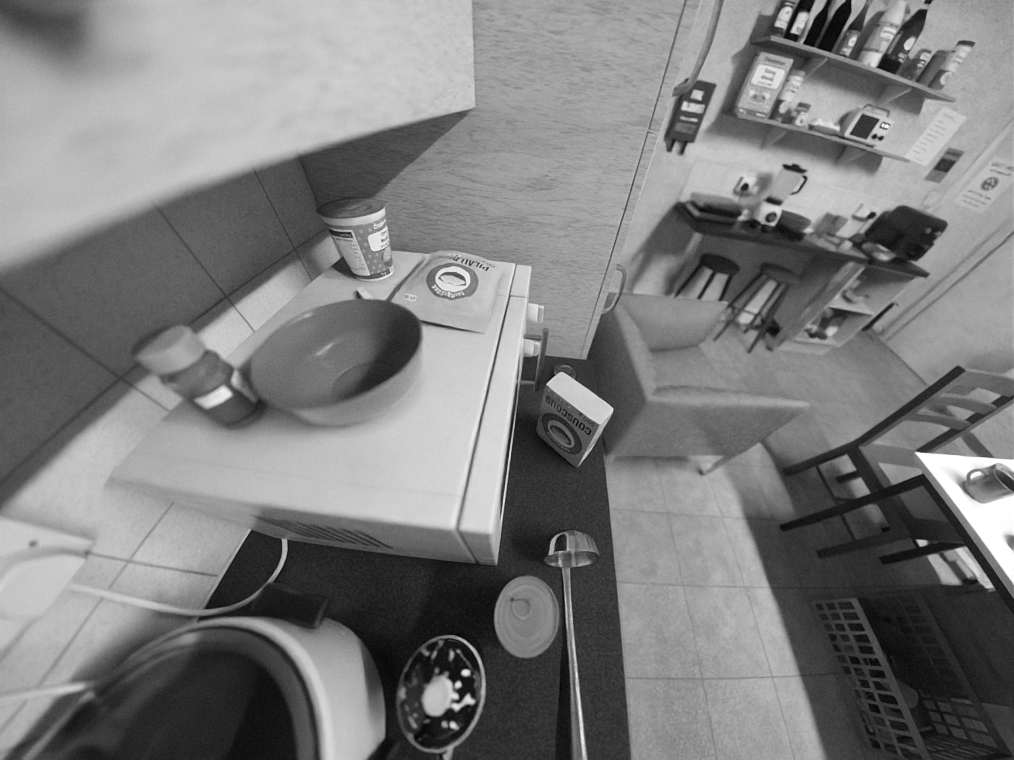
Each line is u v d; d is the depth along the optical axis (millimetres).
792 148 1597
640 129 381
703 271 2276
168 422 245
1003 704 710
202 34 71
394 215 496
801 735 842
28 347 184
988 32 1063
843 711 883
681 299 1376
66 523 212
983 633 810
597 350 1412
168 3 61
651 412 951
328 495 220
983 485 699
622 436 1082
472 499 232
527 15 303
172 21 63
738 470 1545
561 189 449
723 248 2118
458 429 273
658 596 1117
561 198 459
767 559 1239
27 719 183
